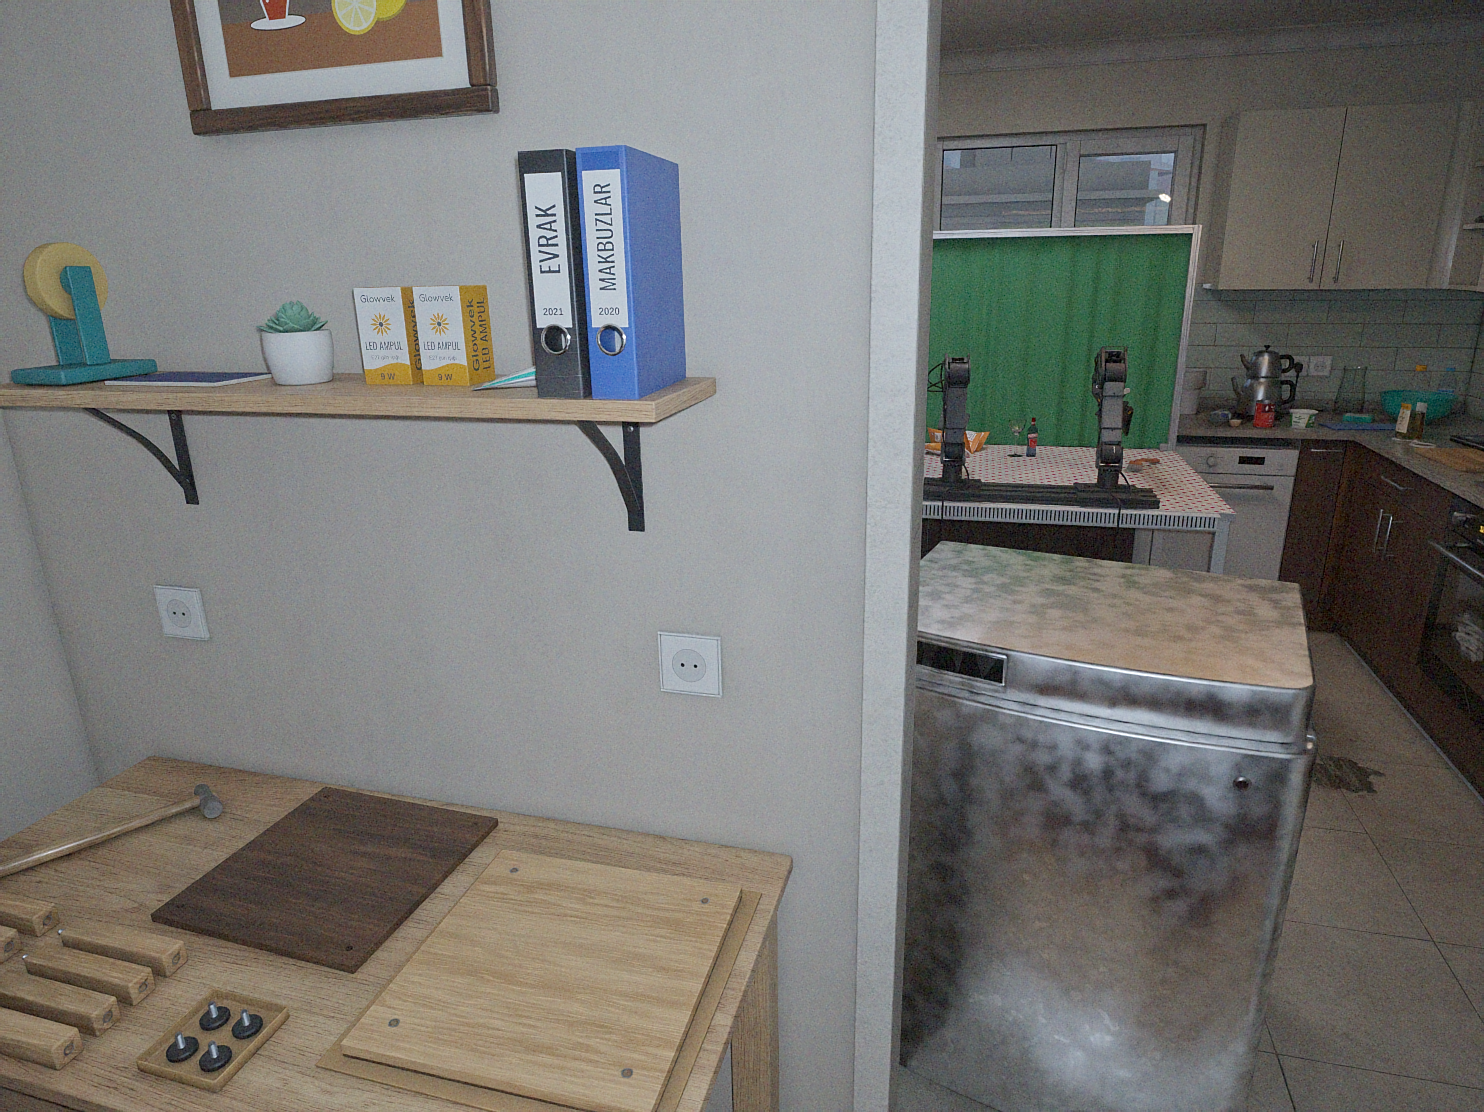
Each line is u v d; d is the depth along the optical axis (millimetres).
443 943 1139
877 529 1143
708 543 1226
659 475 1216
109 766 1692
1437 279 3676
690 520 1223
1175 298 3557
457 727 1437
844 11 994
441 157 1167
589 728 1369
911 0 961
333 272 1258
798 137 1045
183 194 1286
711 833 1365
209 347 1351
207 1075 977
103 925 1164
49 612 1603
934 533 4272
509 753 1424
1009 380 3792
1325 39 3778
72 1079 976
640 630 1295
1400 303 3994
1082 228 3521
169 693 1590
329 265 1256
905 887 1458
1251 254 3809
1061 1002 1600
